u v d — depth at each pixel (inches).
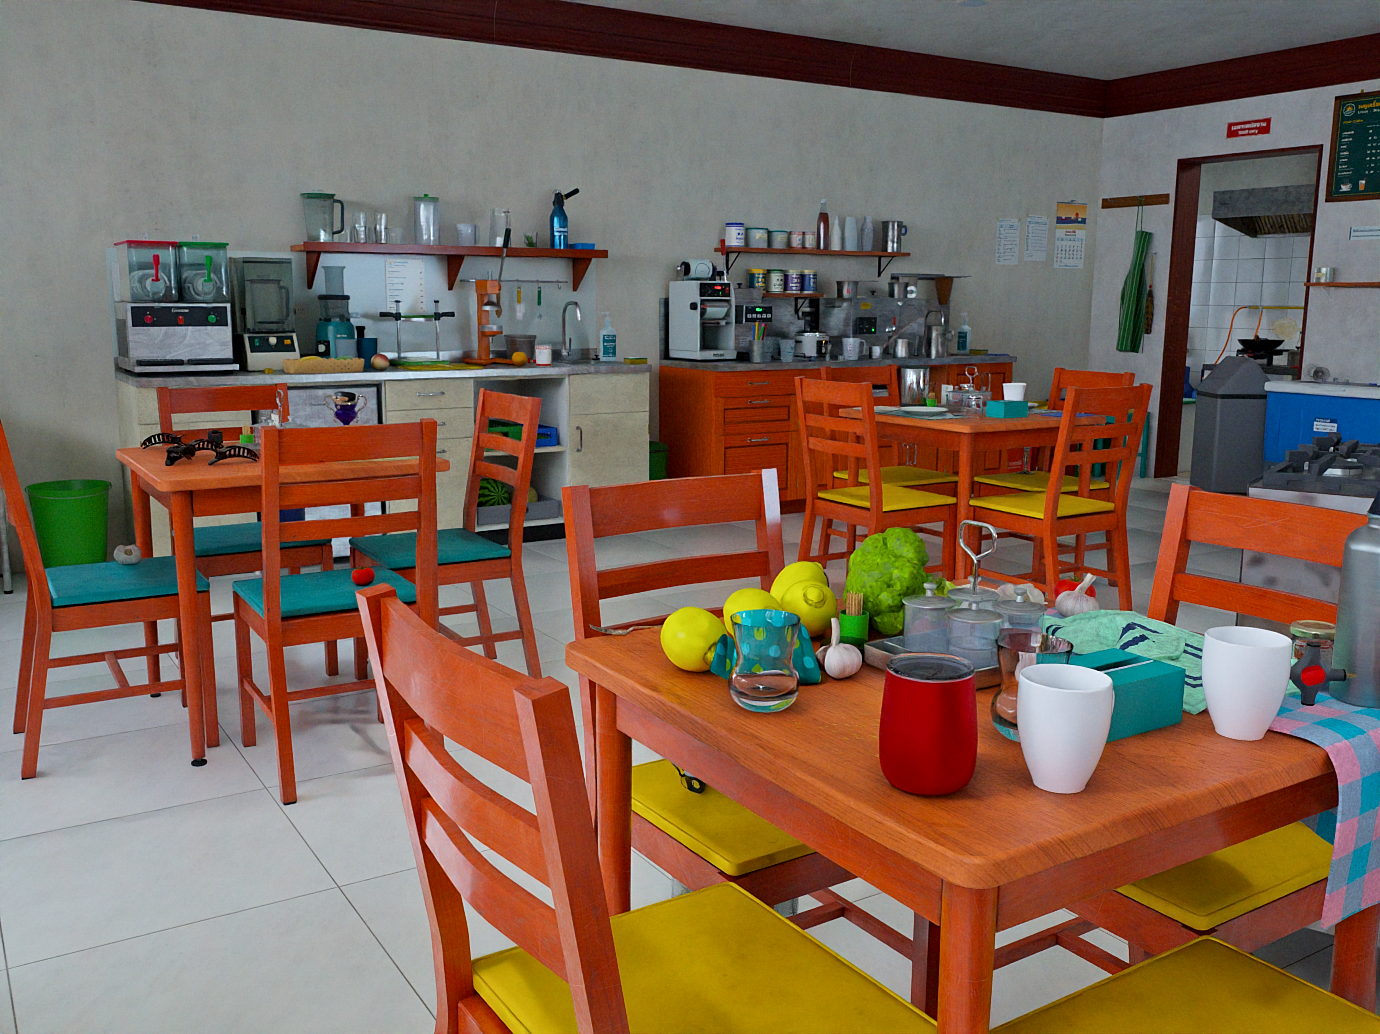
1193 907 60.14
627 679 57.31
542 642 169.31
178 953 88.94
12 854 104.45
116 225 209.37
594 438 239.17
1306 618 71.52
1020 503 177.76
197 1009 81.99
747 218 276.89
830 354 295.23
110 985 84.77
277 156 221.48
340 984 85.07
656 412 272.03
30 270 203.61
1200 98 306.96
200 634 126.90
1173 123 314.84
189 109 212.62
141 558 141.95
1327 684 56.63
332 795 117.16
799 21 259.16
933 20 257.45
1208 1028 50.07
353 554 149.27
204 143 214.72
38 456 208.47
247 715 128.89
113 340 211.77
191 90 212.33
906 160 298.67
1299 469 90.44
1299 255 404.56
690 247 270.16
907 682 43.23
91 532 201.93
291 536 112.80
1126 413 198.64
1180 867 63.69
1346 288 280.89
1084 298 339.61
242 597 122.64
